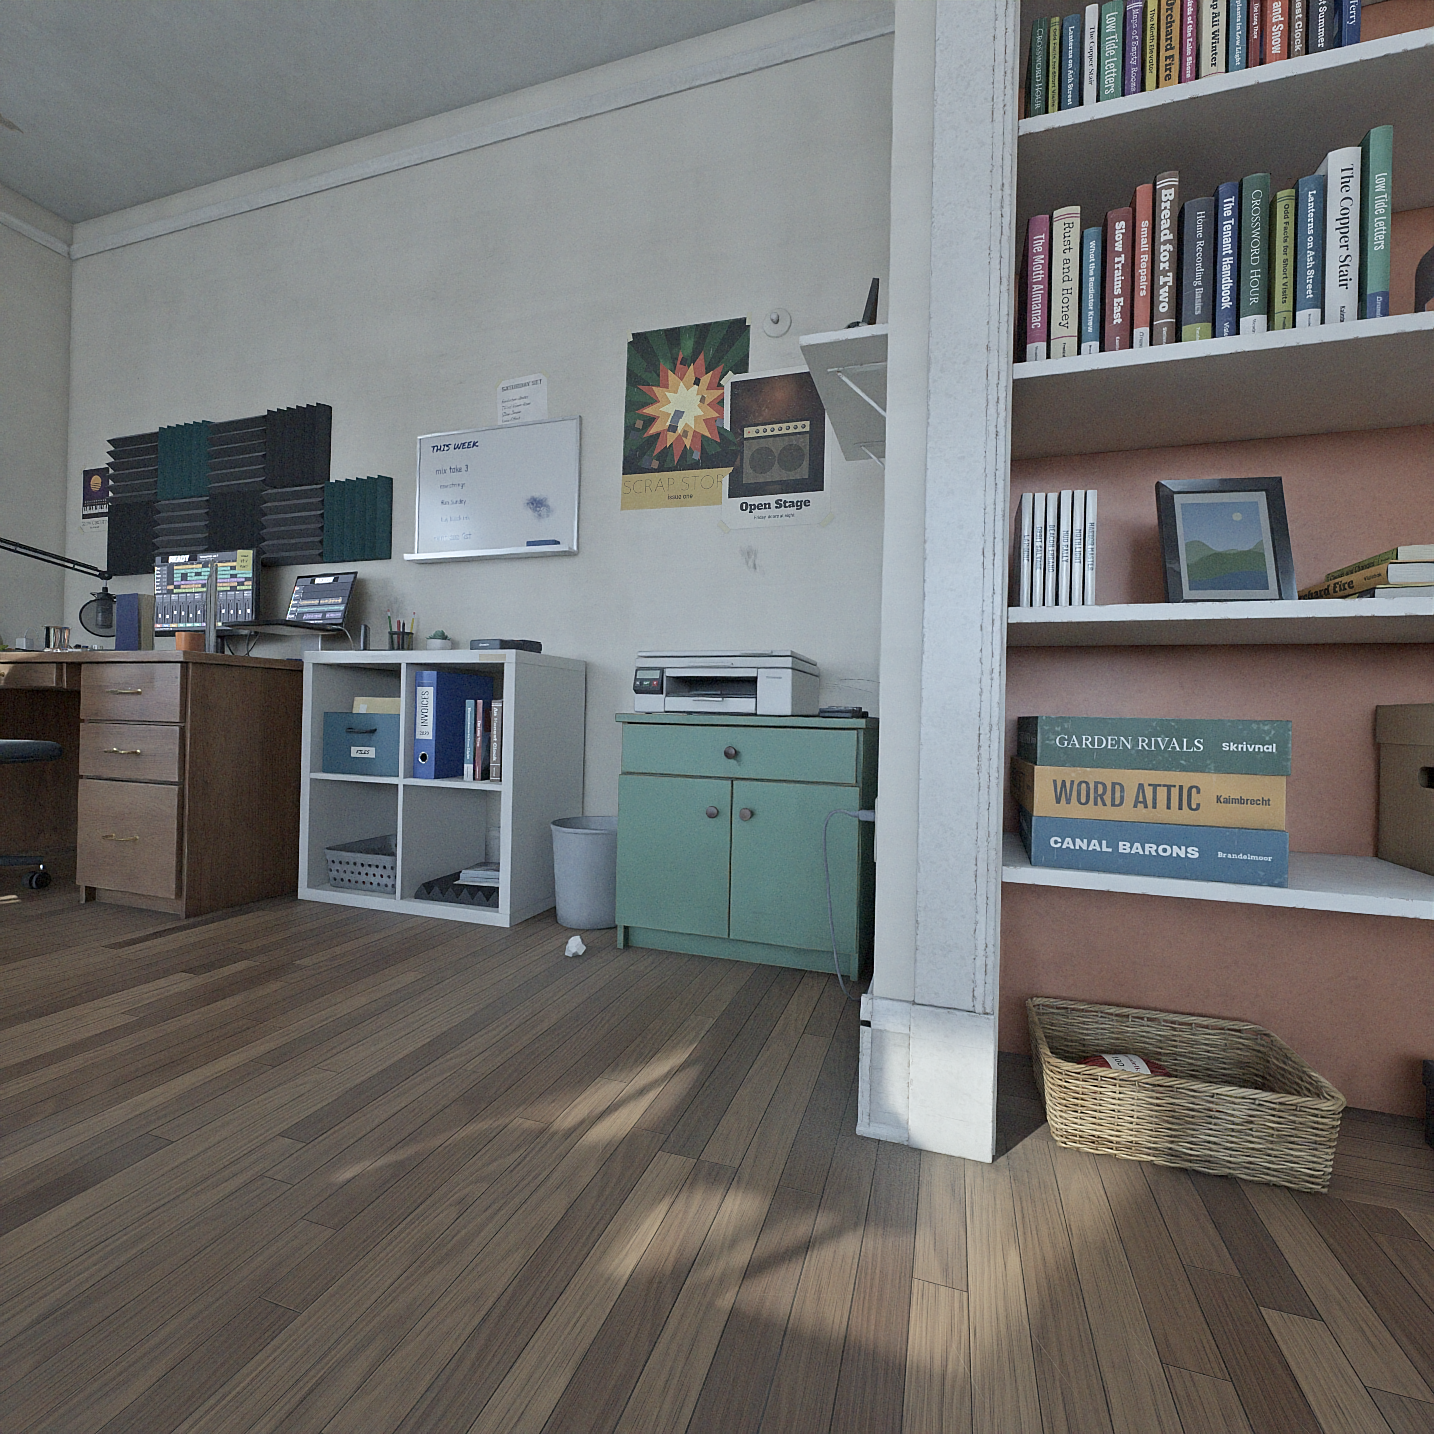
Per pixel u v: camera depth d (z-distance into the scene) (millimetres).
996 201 952
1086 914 1226
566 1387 618
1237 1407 613
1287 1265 777
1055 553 999
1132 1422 598
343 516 2616
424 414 2533
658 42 2236
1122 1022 1153
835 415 1563
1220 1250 797
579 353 2336
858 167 2050
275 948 1716
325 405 2648
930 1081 966
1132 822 929
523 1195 861
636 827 1739
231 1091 1078
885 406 1512
